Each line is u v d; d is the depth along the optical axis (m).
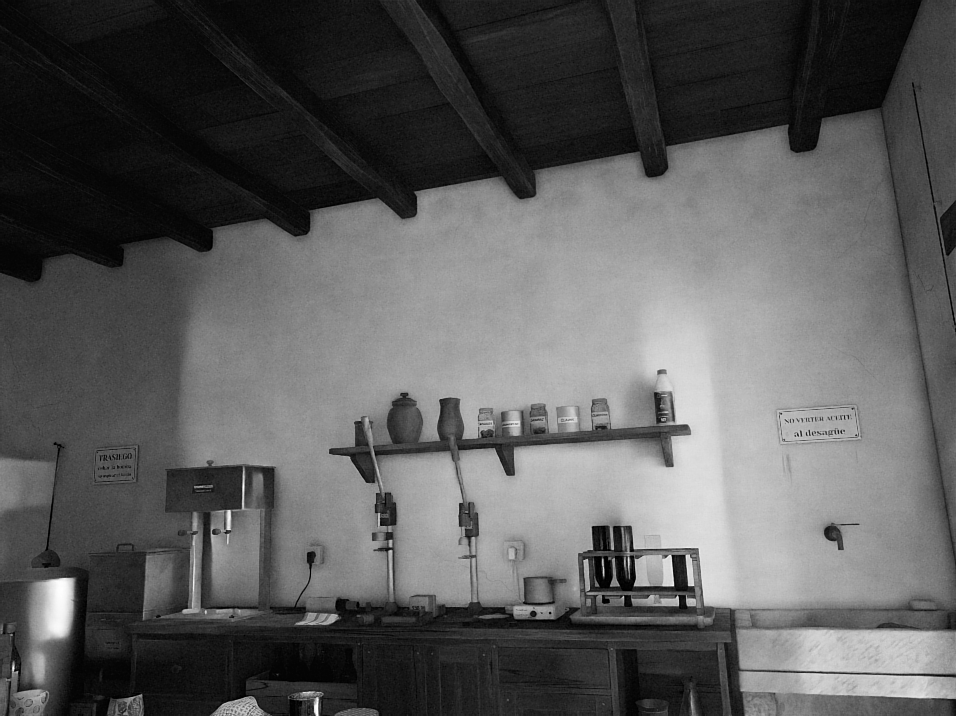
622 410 3.319
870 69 2.916
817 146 3.261
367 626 2.895
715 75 2.918
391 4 2.231
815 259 3.179
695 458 3.184
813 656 2.455
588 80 2.921
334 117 3.038
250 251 4.124
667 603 3.115
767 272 3.231
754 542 3.052
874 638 2.411
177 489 3.450
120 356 4.280
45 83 2.801
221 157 3.328
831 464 3.014
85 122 3.086
